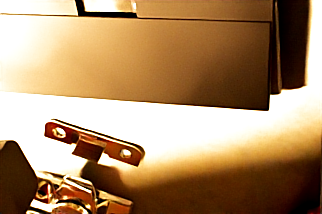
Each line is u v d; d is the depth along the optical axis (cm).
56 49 22.0
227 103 21.7
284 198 26.5
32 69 23.1
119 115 25.4
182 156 26.2
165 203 28.9
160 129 25.3
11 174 15.1
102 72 22.2
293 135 23.6
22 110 26.7
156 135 25.7
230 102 21.7
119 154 26.9
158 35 20.3
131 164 27.2
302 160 24.5
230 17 19.1
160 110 24.5
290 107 22.6
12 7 21.1
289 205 26.7
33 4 20.8
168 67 21.2
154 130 25.5
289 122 23.2
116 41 21.0
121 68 21.8
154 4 19.5
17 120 27.3
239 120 23.8
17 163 15.4
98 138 26.5
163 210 29.4
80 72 22.5
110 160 27.7
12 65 23.2
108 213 30.1
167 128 25.2
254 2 18.5
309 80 21.5
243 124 23.9
